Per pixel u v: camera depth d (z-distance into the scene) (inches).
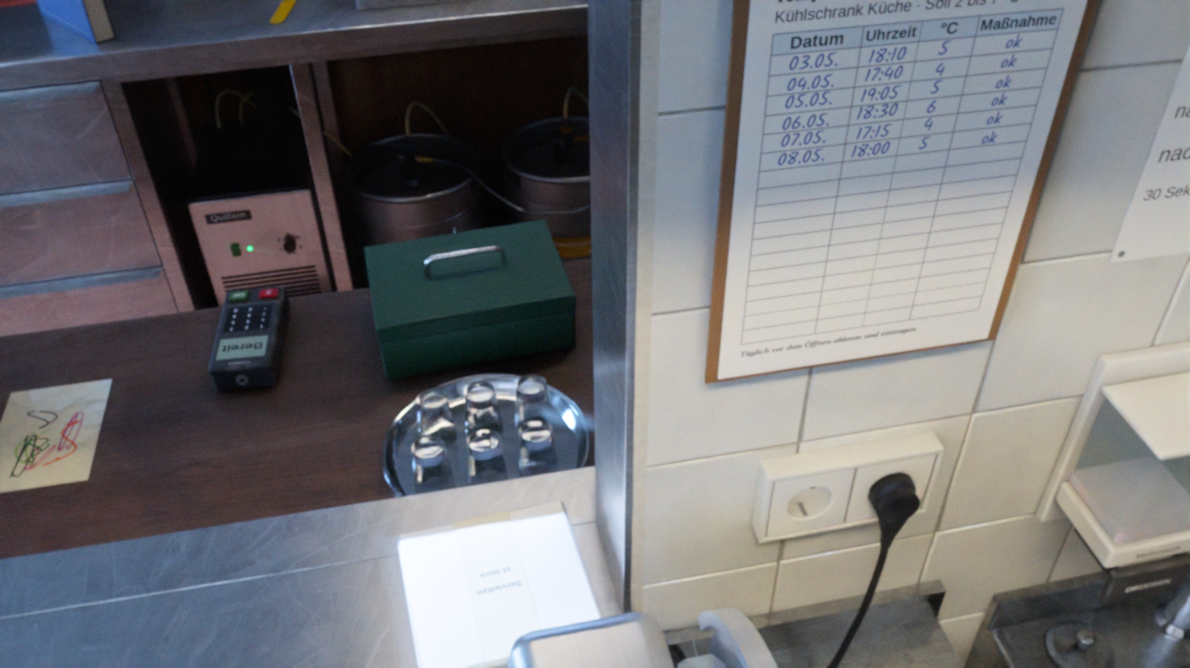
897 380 31.15
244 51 84.37
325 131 113.09
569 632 28.27
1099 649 39.91
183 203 106.04
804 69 22.77
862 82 23.29
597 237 30.11
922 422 32.79
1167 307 31.75
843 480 32.36
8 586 37.58
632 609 35.86
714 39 22.74
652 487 31.93
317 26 85.34
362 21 86.00
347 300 55.69
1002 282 28.29
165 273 97.61
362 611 36.64
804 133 23.85
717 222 25.06
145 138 94.27
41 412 48.97
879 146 24.52
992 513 36.76
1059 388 33.03
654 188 24.91
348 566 38.21
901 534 36.38
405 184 107.01
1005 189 26.18
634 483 31.63
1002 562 39.00
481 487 41.22
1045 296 30.16
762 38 22.08
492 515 38.69
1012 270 28.14
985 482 35.46
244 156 102.59
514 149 112.95
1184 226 29.41
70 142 87.29
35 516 43.91
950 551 37.75
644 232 25.68
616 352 29.63
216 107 104.48
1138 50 25.25
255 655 35.25
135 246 94.88
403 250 53.28
